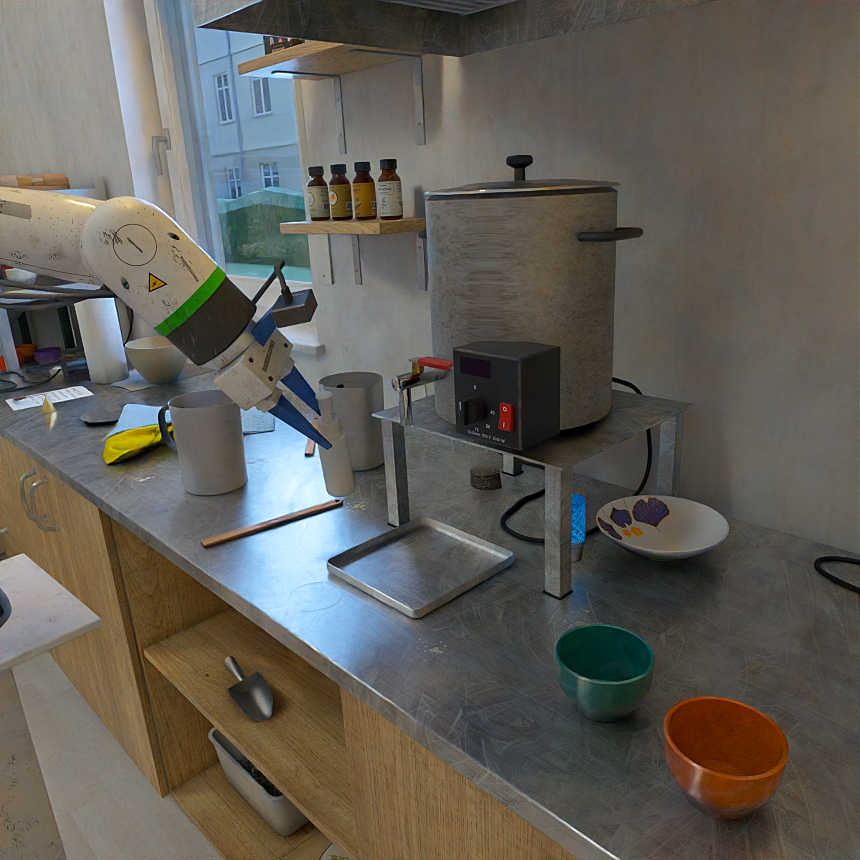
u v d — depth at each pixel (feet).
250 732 4.252
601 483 4.213
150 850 5.409
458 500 4.089
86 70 8.085
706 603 2.979
